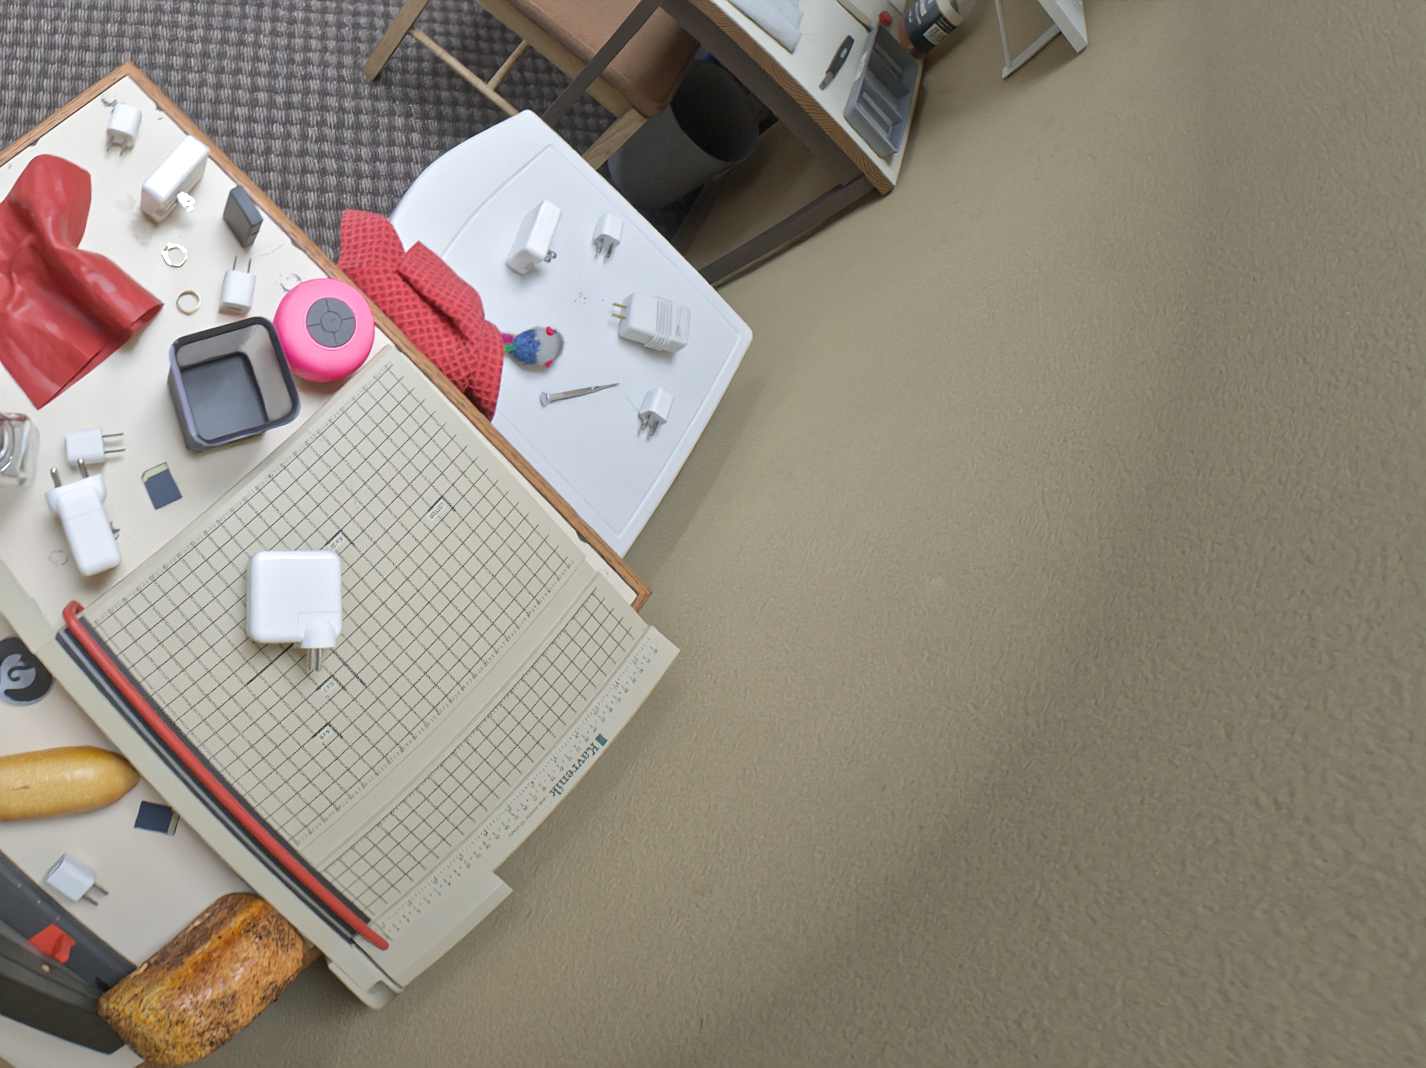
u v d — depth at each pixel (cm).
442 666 45.6
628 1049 16.5
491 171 80.0
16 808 41.3
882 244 65.2
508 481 52.2
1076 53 41.0
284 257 66.4
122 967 36.6
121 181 69.6
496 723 43.2
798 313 75.0
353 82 163.8
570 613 47.0
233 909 37.7
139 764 42.1
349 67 165.7
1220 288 14.4
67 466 57.5
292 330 58.0
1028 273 36.4
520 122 83.1
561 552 49.3
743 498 58.3
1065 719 11.6
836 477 46.9
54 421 59.2
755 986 14.8
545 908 33.0
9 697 48.2
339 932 35.5
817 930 15.0
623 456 64.9
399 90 163.2
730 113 137.3
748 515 55.4
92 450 55.7
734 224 120.3
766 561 47.6
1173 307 18.1
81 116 72.7
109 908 40.4
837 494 45.2
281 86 162.8
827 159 77.7
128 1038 28.5
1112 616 12.5
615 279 74.0
